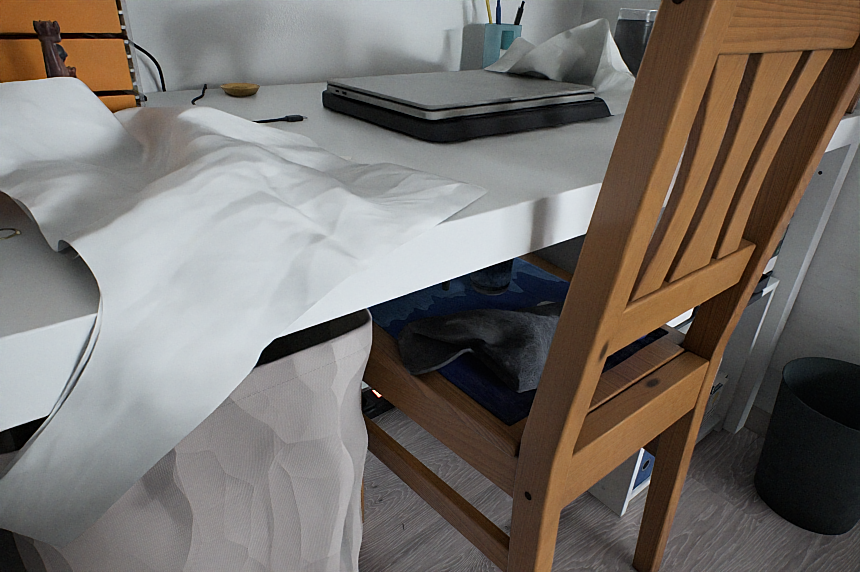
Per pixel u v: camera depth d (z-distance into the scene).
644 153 0.386
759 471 1.125
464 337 0.714
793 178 0.614
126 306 0.282
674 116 0.365
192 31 0.847
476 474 1.144
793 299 1.139
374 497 1.081
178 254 0.297
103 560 0.488
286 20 0.929
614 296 0.444
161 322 0.288
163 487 0.491
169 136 0.428
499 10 1.086
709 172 0.484
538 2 1.268
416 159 0.557
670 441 0.836
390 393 0.761
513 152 0.601
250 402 0.513
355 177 0.461
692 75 0.352
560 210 0.491
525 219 0.464
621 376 0.708
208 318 0.300
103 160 0.411
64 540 0.310
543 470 0.565
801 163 0.604
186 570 0.540
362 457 0.675
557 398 0.520
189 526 0.530
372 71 1.069
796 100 0.529
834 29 0.490
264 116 0.708
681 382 0.710
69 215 0.328
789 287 1.108
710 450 1.237
